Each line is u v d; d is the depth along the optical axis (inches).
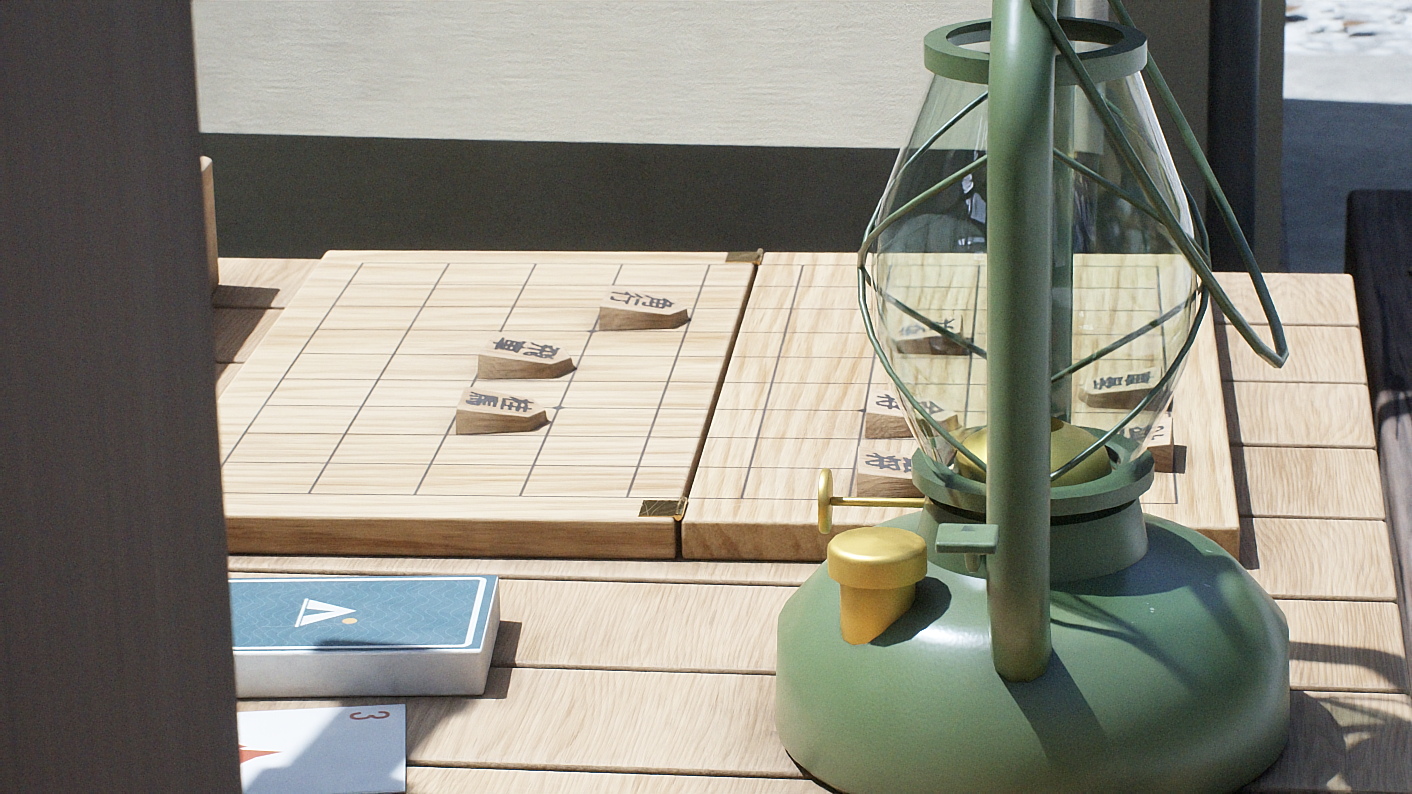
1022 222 32.44
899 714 34.97
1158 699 34.76
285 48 72.00
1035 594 33.58
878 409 44.99
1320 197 124.68
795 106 70.04
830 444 44.75
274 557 42.79
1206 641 35.32
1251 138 73.60
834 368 47.78
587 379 47.55
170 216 19.56
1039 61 32.32
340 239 83.87
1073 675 34.70
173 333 19.66
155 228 19.28
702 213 82.58
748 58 70.35
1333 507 43.68
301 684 38.53
